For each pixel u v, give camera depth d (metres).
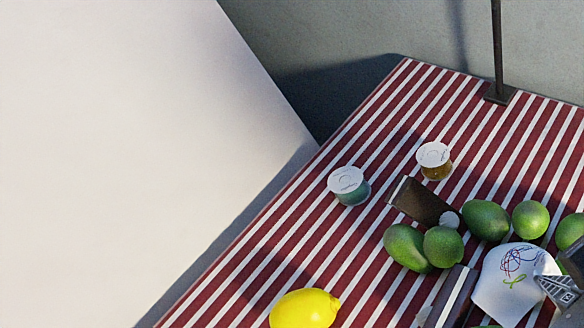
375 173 0.666
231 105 0.571
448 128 0.718
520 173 0.659
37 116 0.388
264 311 0.541
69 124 0.413
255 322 0.533
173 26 0.469
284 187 0.654
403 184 0.496
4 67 0.357
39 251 0.427
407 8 0.755
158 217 0.532
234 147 0.600
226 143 0.585
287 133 0.685
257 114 0.617
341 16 0.847
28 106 0.380
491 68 0.799
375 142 0.703
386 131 0.717
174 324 0.534
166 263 0.565
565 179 0.651
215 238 0.626
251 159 0.636
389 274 0.566
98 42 0.411
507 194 0.637
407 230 0.520
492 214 0.535
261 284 0.562
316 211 0.627
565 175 0.655
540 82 0.777
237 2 0.953
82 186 0.442
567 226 0.523
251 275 0.570
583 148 0.686
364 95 1.075
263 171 0.666
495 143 0.696
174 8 0.463
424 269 0.541
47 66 0.382
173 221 0.553
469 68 0.824
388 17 0.794
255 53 1.119
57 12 0.376
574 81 0.741
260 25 0.995
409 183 0.487
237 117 0.587
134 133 0.471
